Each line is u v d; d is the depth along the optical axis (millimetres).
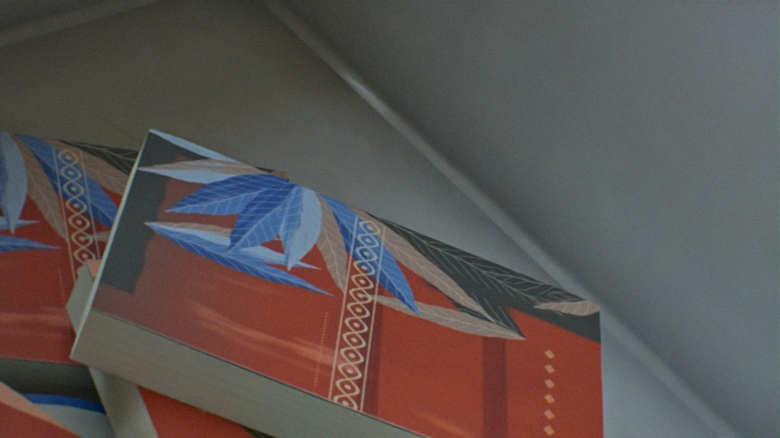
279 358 792
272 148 1040
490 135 1062
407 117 1095
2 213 888
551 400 844
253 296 818
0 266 864
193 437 775
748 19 945
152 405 781
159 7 1091
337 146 1062
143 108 1023
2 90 991
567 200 1041
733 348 999
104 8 1068
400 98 1094
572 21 1009
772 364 987
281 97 1074
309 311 825
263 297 820
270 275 834
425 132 1090
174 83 1048
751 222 974
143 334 774
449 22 1059
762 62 946
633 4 984
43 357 836
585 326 901
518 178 1058
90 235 900
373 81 1103
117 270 794
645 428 994
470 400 822
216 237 840
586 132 1022
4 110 980
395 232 899
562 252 1052
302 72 1098
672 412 1011
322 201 895
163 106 1030
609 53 1000
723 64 960
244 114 1051
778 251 968
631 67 994
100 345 778
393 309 850
